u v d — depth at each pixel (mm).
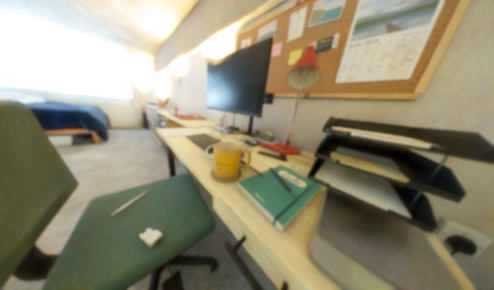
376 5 440
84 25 1831
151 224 408
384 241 182
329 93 583
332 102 592
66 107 1795
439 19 358
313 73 453
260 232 192
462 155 187
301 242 184
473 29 329
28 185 269
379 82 467
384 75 453
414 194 295
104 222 392
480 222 364
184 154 445
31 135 307
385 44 440
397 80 435
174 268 619
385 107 472
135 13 1450
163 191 563
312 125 673
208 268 637
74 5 1407
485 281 370
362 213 234
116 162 1517
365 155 417
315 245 168
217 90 722
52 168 341
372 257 158
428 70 383
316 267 155
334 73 561
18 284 487
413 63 404
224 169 301
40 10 1557
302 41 634
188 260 579
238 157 312
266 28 766
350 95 529
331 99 592
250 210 233
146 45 2328
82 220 390
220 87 695
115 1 1288
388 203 287
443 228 395
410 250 172
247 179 313
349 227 200
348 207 247
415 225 233
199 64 1477
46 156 333
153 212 452
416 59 399
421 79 395
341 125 538
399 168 321
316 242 172
